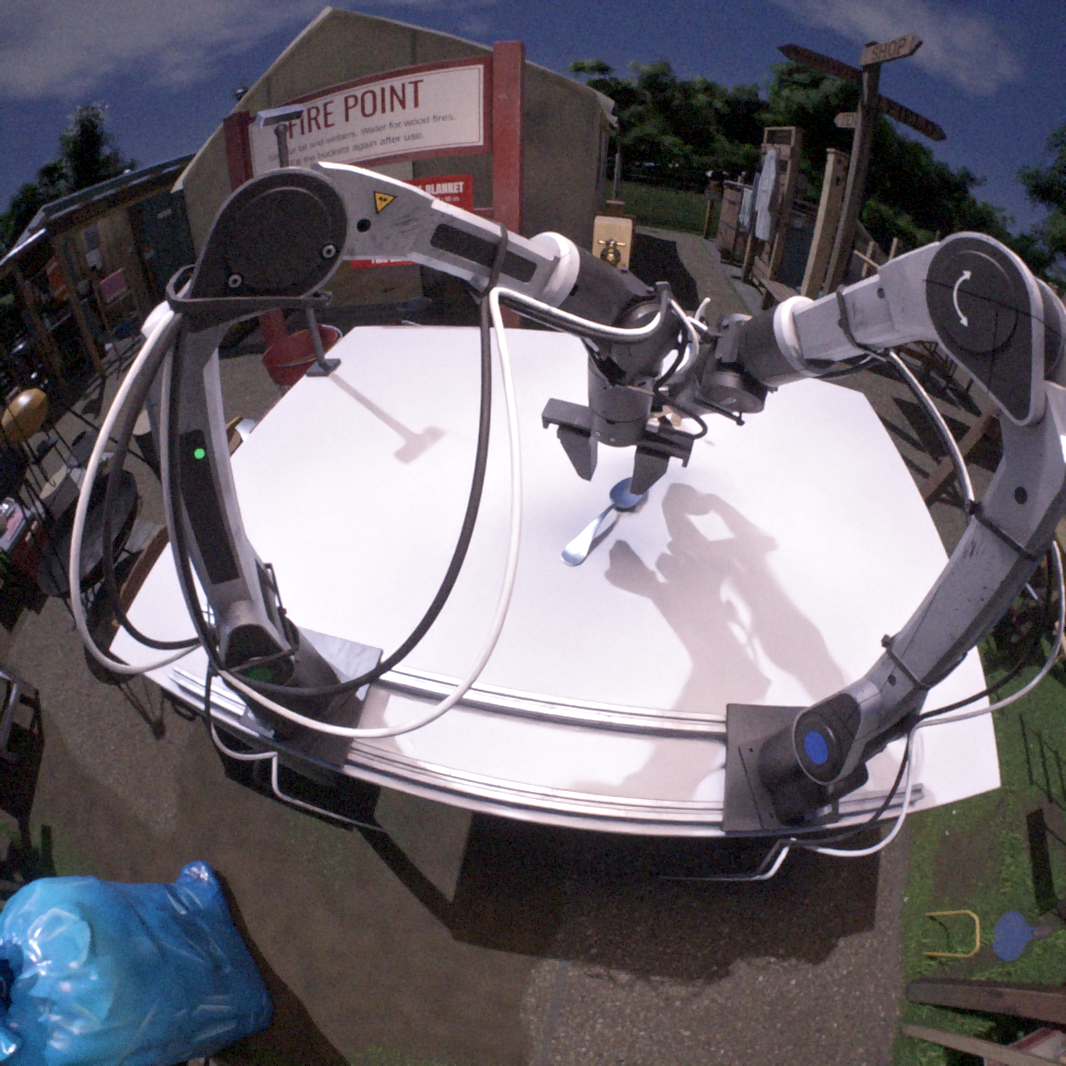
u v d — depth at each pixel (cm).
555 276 23.5
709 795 36.2
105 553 11.7
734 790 34.1
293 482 62.8
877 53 71.4
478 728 40.9
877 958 59.9
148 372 11.2
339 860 92.2
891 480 67.1
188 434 17.1
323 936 75.0
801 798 28.4
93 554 132.4
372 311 315.8
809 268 219.0
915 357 276.5
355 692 40.0
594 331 23.1
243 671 25.8
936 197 2642.3
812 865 89.0
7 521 121.5
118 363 329.8
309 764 91.8
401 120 80.7
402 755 36.9
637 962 75.9
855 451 71.9
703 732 38.9
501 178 93.2
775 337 26.2
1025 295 7.4
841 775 22.4
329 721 37.5
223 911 67.5
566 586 52.0
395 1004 63.5
